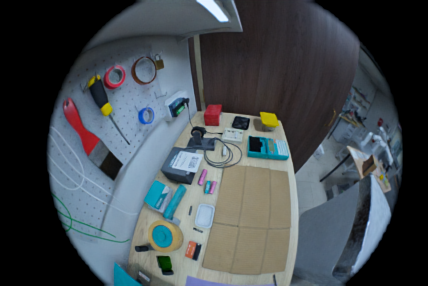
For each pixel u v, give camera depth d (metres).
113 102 0.155
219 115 0.588
